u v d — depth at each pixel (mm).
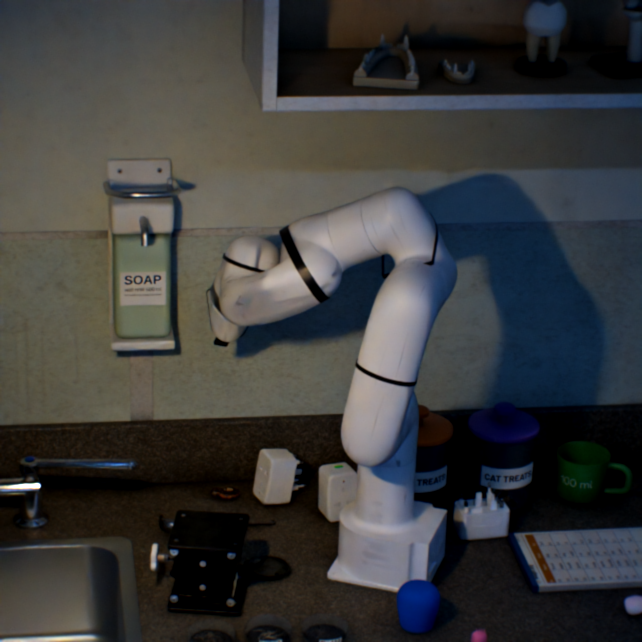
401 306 2399
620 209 2851
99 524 2783
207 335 2836
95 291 2783
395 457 2595
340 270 2510
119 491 2877
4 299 2768
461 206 2813
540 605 2616
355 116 2735
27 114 2666
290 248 2504
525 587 2659
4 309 2774
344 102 2471
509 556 2736
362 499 2635
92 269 2769
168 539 2749
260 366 2868
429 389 2924
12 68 2637
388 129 2749
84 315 2796
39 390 2833
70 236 2743
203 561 2547
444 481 2826
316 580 2658
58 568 2732
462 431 2940
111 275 2764
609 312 2915
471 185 2802
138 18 2634
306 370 2882
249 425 2884
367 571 2641
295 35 2667
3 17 2607
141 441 2869
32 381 2825
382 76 2514
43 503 2835
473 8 2688
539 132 2784
